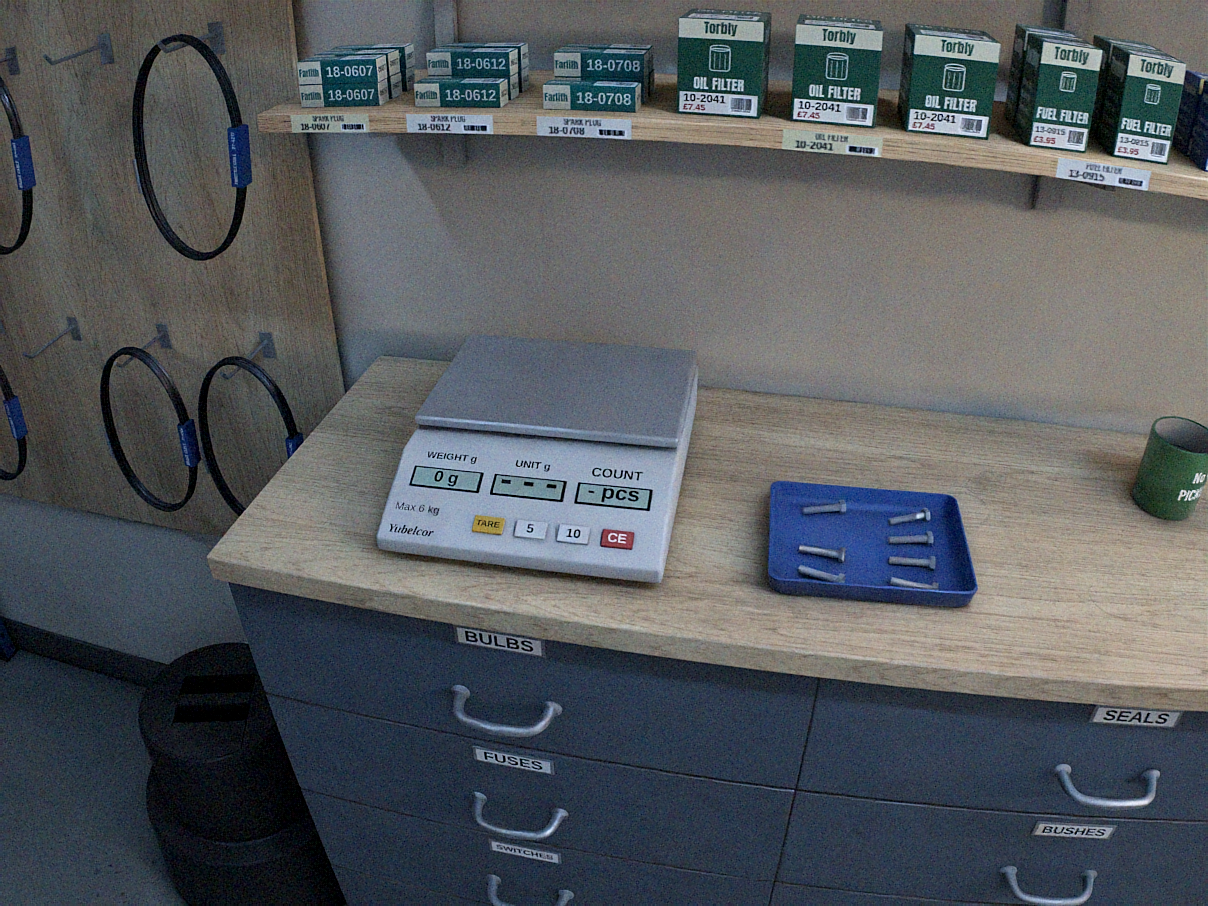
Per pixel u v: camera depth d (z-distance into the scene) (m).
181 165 1.169
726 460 1.058
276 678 1.020
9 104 1.079
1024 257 1.025
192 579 1.654
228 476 1.453
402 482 0.926
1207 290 0.987
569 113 0.822
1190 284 0.989
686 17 0.773
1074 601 0.842
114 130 1.160
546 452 0.941
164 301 1.295
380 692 0.987
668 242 1.115
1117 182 0.732
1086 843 0.895
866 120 0.783
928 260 1.054
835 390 1.170
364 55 0.868
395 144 1.119
